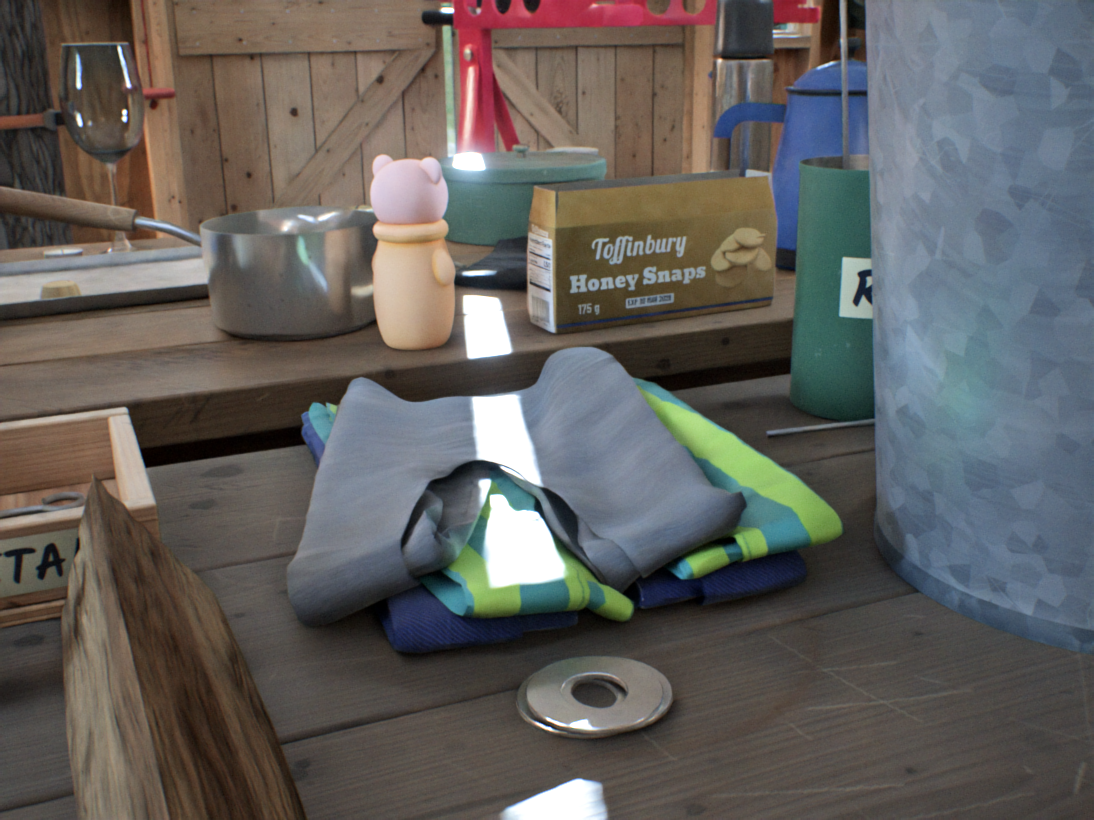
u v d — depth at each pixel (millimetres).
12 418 768
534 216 949
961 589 551
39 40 2502
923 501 560
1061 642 520
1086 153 449
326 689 498
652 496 620
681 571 546
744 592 560
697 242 980
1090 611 511
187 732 369
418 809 421
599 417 725
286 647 533
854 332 800
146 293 1066
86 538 521
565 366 807
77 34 3058
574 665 499
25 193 963
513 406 823
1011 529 520
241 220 1019
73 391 817
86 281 1162
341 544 577
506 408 819
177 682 402
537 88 3604
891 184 539
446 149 3542
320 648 532
